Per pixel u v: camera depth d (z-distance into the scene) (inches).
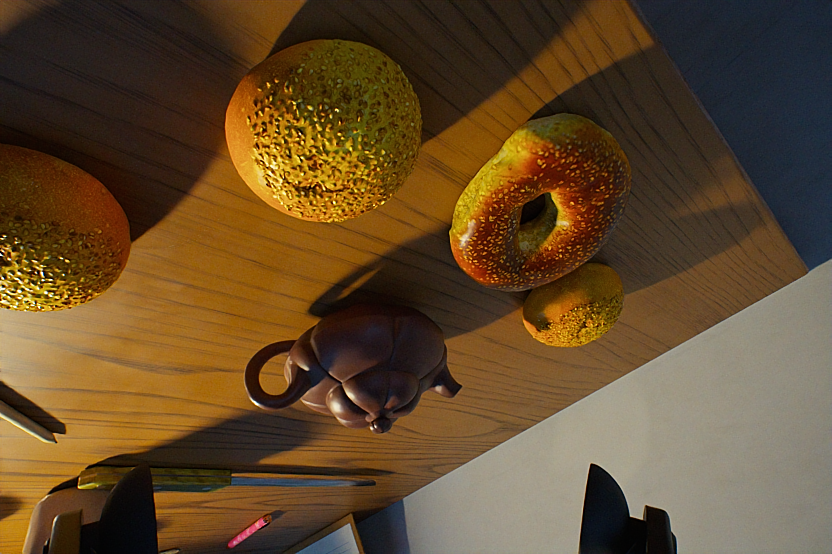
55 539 4.51
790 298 16.61
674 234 12.12
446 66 7.10
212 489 17.30
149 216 8.00
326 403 11.12
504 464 23.62
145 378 11.77
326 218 7.35
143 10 5.66
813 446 15.09
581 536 5.05
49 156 6.49
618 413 20.04
